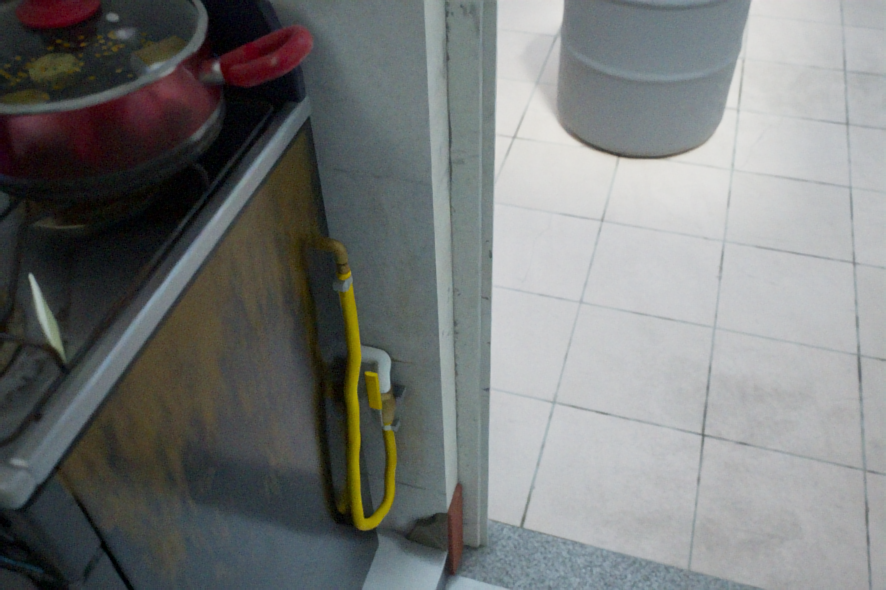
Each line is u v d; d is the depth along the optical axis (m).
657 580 1.480
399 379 1.146
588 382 1.793
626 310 1.936
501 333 1.898
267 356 0.826
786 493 1.593
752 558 1.504
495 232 2.139
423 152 0.865
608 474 1.633
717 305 1.939
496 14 0.812
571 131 2.439
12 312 0.622
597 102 2.249
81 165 0.620
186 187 0.723
